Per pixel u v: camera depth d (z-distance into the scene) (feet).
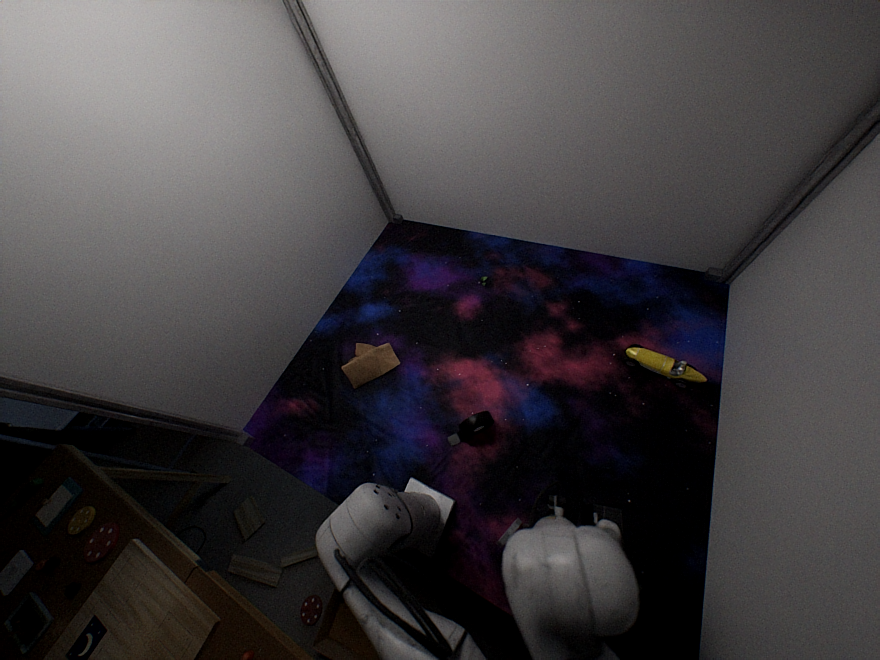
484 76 2.174
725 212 2.278
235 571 4.888
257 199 2.448
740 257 2.424
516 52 1.979
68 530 3.201
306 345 3.270
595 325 2.739
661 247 2.752
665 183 2.279
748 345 2.118
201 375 2.442
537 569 0.777
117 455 6.474
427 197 3.448
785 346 1.755
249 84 2.179
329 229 3.174
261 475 5.643
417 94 2.487
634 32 1.684
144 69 1.710
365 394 2.849
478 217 3.382
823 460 1.312
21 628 2.787
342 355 3.115
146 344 2.068
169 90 1.823
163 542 2.987
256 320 2.731
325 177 2.956
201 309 2.309
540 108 2.199
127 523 3.153
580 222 2.884
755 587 1.452
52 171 1.530
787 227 2.094
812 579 1.203
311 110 2.642
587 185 2.545
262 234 2.563
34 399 1.625
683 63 1.707
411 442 2.549
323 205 3.025
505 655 3.866
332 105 2.808
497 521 2.161
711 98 1.781
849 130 1.637
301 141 2.640
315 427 2.785
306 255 3.011
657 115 1.954
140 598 2.726
